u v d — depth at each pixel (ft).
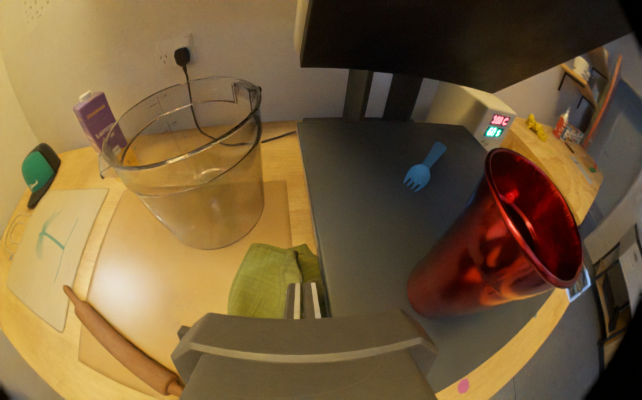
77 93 1.286
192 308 0.772
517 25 0.293
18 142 1.020
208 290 0.847
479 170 0.849
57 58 0.925
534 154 1.305
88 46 1.023
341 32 0.547
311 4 0.432
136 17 1.033
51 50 0.827
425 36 0.515
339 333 0.214
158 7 1.038
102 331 0.487
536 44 0.318
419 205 0.705
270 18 1.289
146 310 0.715
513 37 0.355
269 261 0.915
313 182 0.787
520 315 0.319
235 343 0.193
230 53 1.450
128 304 0.711
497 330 0.320
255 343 0.197
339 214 0.685
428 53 0.612
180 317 0.729
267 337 0.210
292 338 0.209
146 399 0.373
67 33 0.820
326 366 0.165
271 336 0.212
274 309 0.779
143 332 0.629
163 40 1.228
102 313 0.625
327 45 0.620
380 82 1.750
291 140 1.680
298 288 0.420
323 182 0.787
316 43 0.608
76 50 0.987
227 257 0.981
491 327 0.336
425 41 0.542
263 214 1.179
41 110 1.189
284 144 1.642
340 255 0.581
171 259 0.940
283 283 0.511
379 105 1.932
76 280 0.701
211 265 0.942
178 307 0.763
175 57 1.298
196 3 1.102
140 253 0.935
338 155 0.900
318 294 0.550
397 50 0.624
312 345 0.195
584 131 2.492
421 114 2.034
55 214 0.991
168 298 0.786
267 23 1.316
